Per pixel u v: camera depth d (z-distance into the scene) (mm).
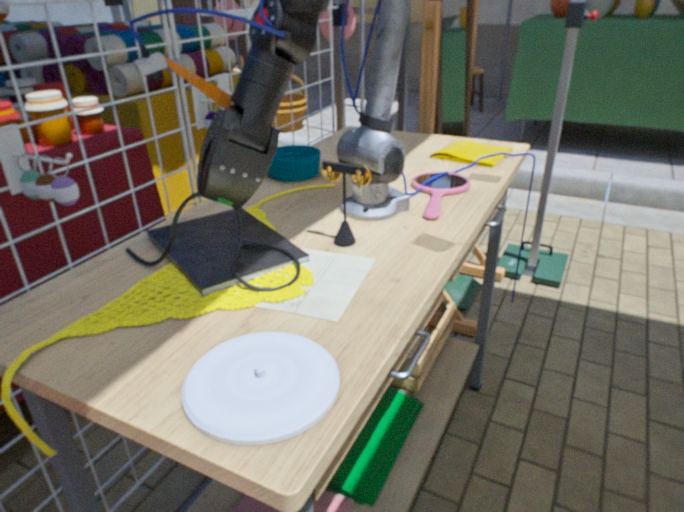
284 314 650
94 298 693
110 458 1393
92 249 1402
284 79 696
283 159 1147
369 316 642
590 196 2903
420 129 1580
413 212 923
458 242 815
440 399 1314
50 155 1275
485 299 1432
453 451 1386
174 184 2046
